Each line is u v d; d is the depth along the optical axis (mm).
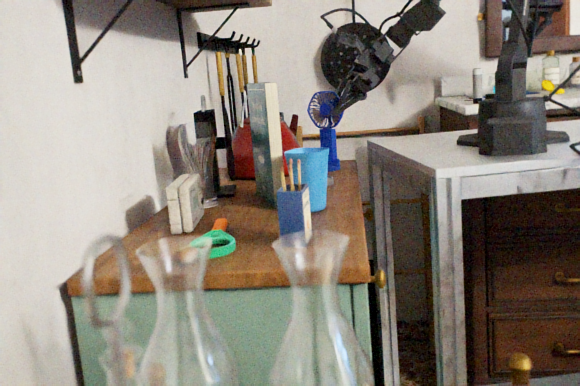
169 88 1199
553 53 1904
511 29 1127
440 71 2061
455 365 1002
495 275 1662
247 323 699
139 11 1054
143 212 1010
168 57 1207
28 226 656
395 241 2193
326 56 2022
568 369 1693
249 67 2118
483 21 2018
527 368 578
